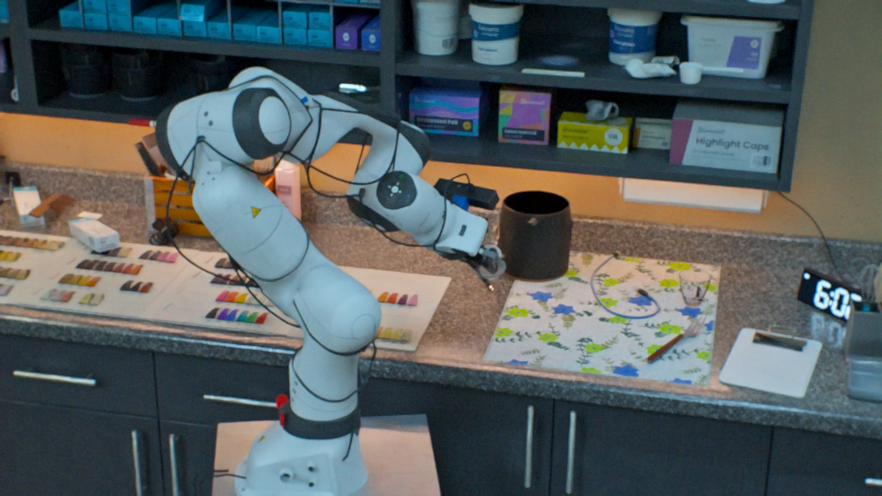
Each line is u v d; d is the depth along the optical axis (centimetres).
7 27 293.7
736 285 292.7
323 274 220.5
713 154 269.5
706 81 263.3
